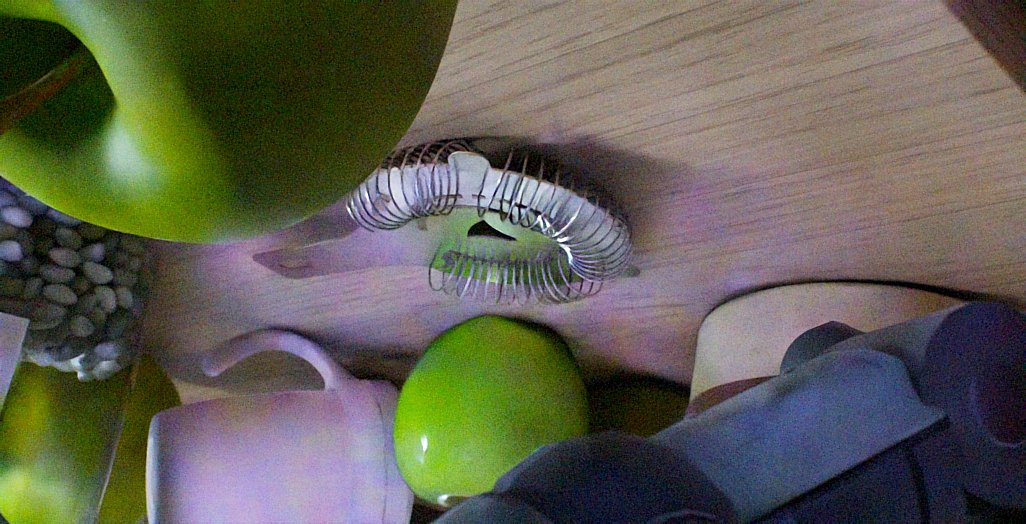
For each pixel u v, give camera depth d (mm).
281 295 529
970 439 175
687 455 162
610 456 157
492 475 479
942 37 291
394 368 602
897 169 351
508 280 441
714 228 404
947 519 173
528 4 304
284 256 453
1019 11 307
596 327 506
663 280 451
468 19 314
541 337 504
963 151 336
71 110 198
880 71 307
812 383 174
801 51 305
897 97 317
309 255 448
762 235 403
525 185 369
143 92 179
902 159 345
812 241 402
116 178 199
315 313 544
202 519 512
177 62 174
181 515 510
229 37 174
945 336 177
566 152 371
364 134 199
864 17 288
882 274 417
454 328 512
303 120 186
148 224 205
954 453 172
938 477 170
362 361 599
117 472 587
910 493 168
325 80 185
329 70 184
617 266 395
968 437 175
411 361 587
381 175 378
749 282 440
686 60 316
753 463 162
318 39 181
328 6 180
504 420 478
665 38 308
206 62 175
